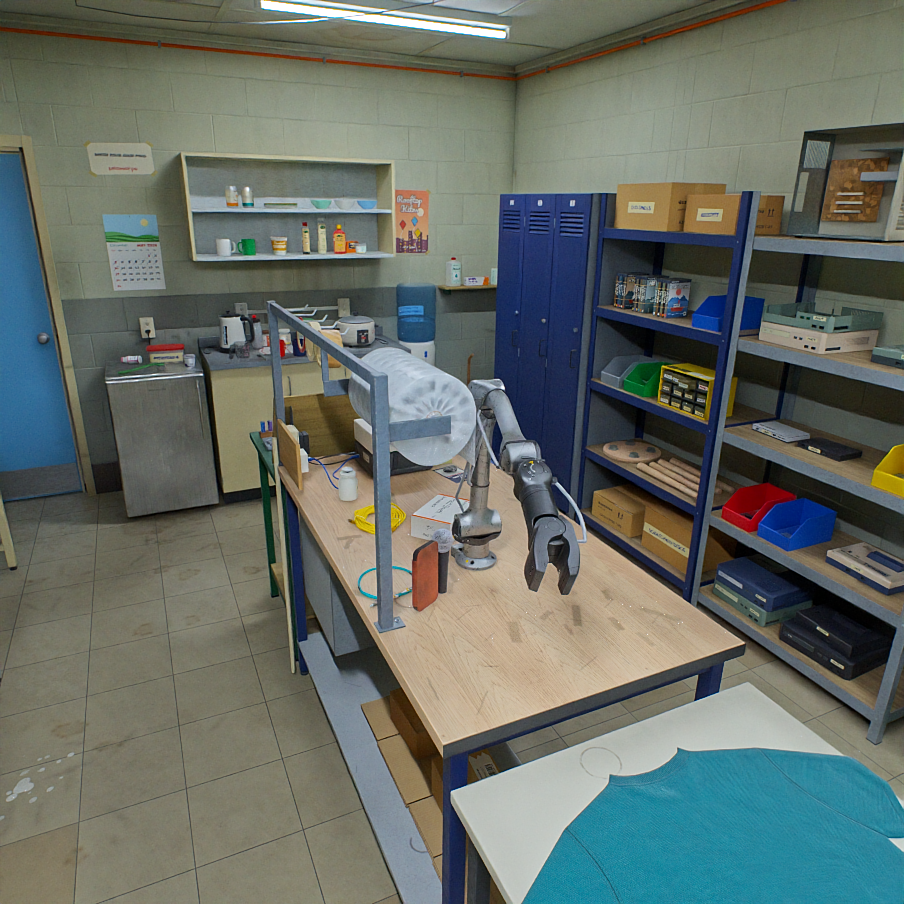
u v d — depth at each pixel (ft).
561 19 10.966
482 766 6.090
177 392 12.311
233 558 11.535
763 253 9.745
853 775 3.925
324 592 7.225
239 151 13.085
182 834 6.509
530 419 13.426
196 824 6.615
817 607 8.880
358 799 6.918
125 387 11.916
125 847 6.370
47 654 9.046
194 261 13.360
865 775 3.921
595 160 12.858
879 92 7.989
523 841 3.511
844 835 3.551
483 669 4.398
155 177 12.631
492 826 3.593
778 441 8.755
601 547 5.985
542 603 5.134
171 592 10.512
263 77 12.859
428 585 5.018
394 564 5.657
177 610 10.055
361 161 13.134
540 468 4.354
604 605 5.119
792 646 8.740
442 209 15.153
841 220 8.163
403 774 6.492
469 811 3.680
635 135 11.789
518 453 4.469
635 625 4.880
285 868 6.192
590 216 10.888
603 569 5.624
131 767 7.268
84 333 12.949
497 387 5.042
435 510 6.176
